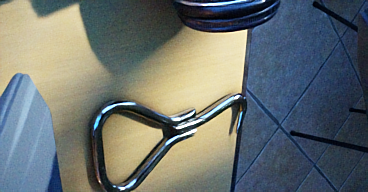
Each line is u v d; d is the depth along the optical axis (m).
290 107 1.634
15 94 0.071
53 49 0.227
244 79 0.328
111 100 0.260
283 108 1.608
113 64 0.254
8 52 0.211
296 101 1.645
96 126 0.256
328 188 2.159
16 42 0.212
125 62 0.258
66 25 0.226
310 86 1.660
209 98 0.313
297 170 1.868
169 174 0.321
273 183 1.789
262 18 0.218
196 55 0.289
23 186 0.069
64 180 0.266
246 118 1.498
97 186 0.284
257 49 1.390
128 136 0.283
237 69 0.318
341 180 2.224
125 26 0.248
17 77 0.074
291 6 1.406
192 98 0.303
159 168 0.312
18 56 0.216
